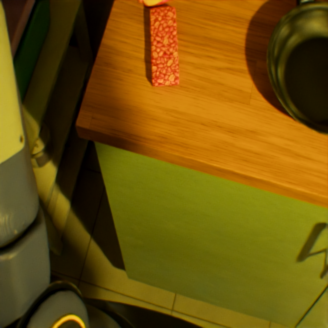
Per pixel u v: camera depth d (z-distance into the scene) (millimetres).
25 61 1271
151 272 1451
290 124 830
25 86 1320
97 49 1827
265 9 909
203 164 817
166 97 852
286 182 796
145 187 1026
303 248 1039
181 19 905
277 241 1048
